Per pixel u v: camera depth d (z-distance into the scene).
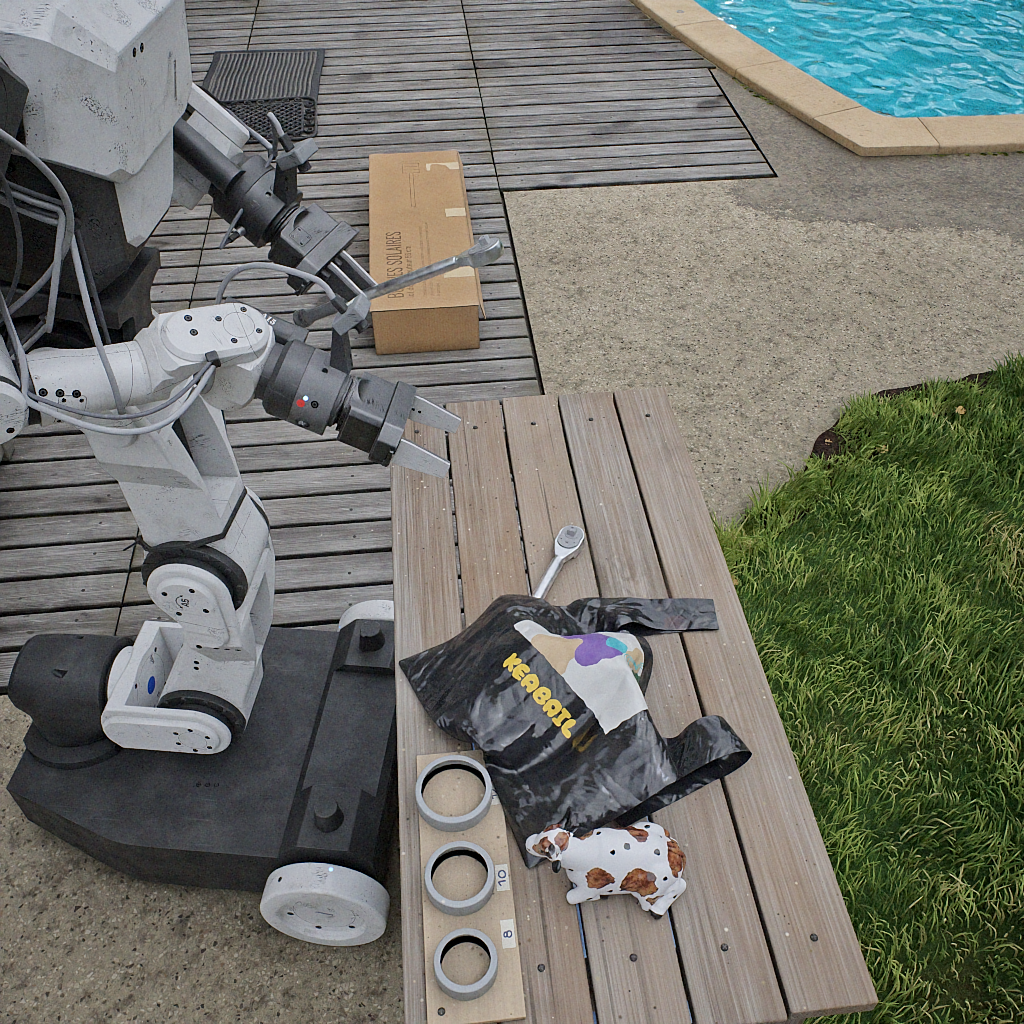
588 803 0.977
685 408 2.638
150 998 1.583
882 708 1.921
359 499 2.384
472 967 0.897
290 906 1.571
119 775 1.674
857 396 2.587
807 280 3.085
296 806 1.610
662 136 3.800
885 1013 1.570
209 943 1.644
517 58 4.375
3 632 2.100
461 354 2.800
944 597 2.141
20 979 1.604
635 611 1.180
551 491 1.349
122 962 1.622
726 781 1.037
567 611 1.195
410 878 0.963
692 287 3.058
